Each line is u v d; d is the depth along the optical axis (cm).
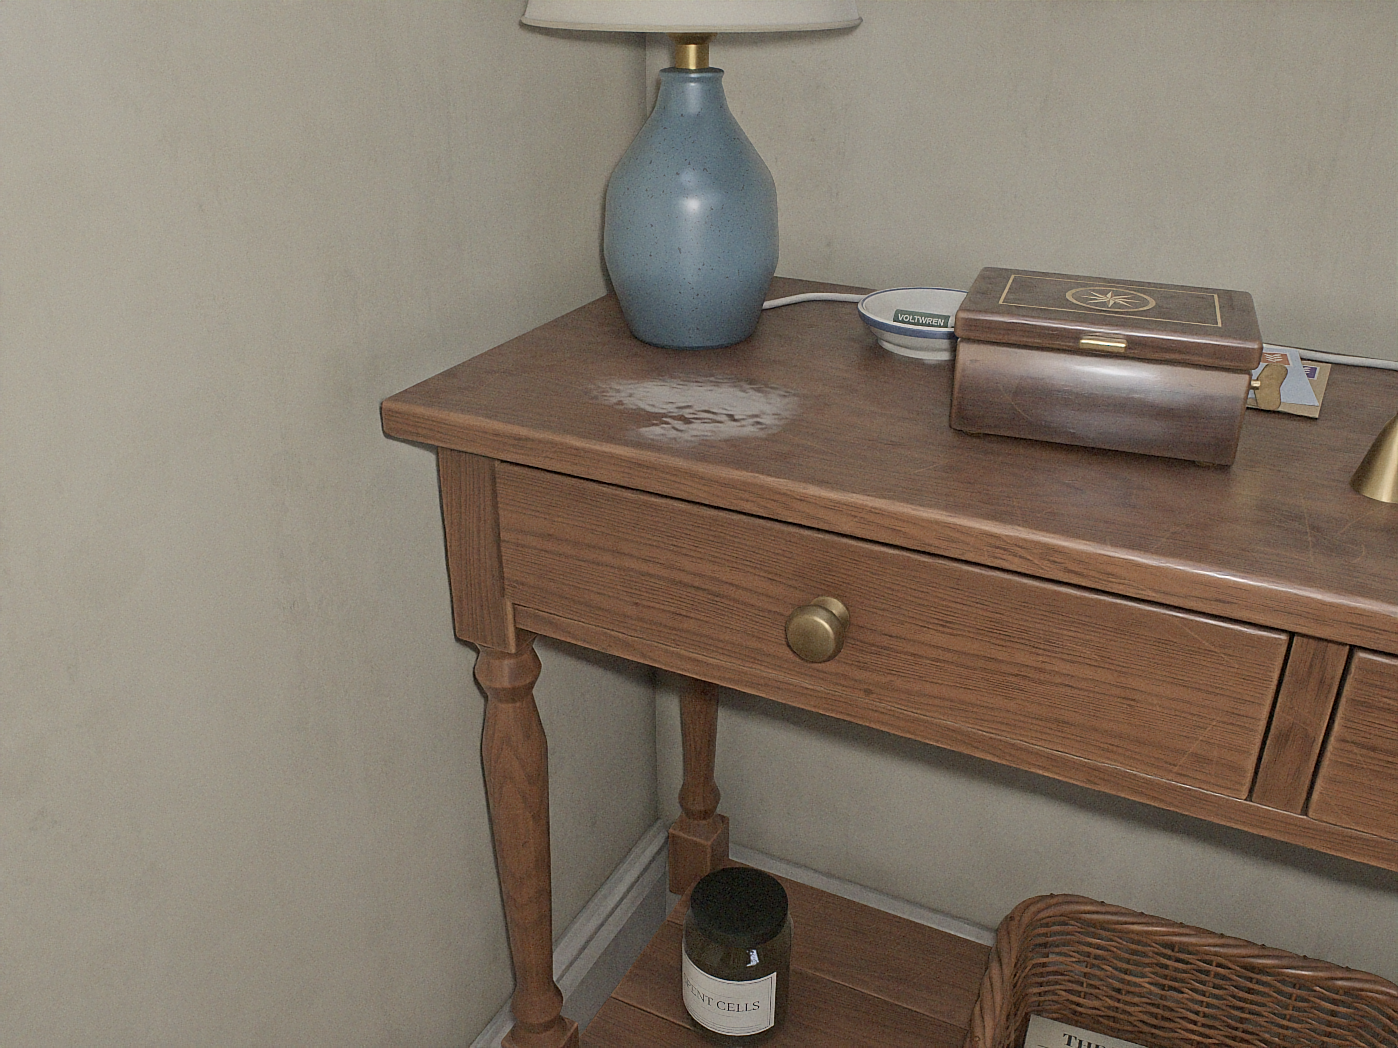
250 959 76.3
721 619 69.4
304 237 68.1
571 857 115.6
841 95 91.8
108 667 61.8
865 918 116.6
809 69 92.1
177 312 61.2
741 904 100.2
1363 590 51.0
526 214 87.3
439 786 92.3
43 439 55.7
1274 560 53.5
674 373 75.8
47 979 61.9
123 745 63.7
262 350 67.0
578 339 82.1
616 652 74.7
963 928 118.7
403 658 84.9
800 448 64.8
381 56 70.5
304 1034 83.0
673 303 77.3
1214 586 53.0
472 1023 104.5
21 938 59.9
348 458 75.4
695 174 74.2
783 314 87.7
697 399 71.4
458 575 77.7
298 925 80.1
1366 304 81.1
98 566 60.0
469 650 92.3
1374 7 74.0
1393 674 53.2
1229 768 58.7
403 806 88.5
